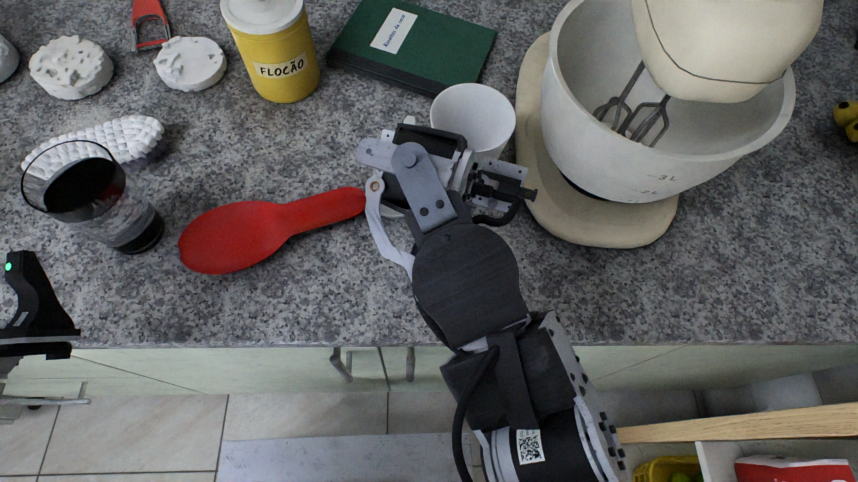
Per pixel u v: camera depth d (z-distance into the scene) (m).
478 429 0.299
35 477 1.195
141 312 0.498
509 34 0.695
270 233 0.532
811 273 0.550
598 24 0.495
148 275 0.516
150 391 1.103
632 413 1.319
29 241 0.527
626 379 1.034
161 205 0.552
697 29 0.308
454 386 0.298
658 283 0.537
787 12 0.293
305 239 0.542
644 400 1.335
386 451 0.822
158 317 0.497
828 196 0.596
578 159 0.438
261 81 0.590
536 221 0.564
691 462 1.111
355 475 0.804
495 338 0.275
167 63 0.617
